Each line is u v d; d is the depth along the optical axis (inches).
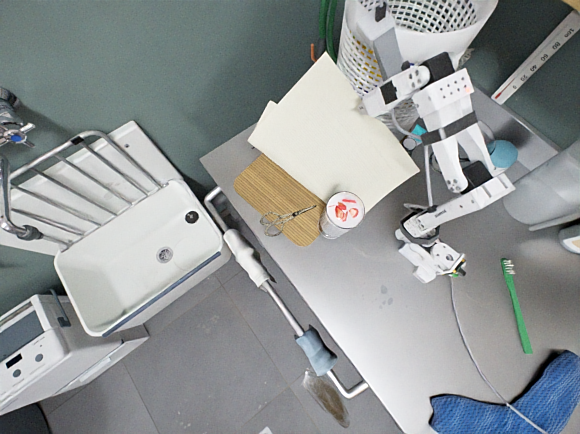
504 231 21.71
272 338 52.20
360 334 19.53
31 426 45.08
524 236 21.55
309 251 21.51
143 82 25.67
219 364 50.96
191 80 28.73
